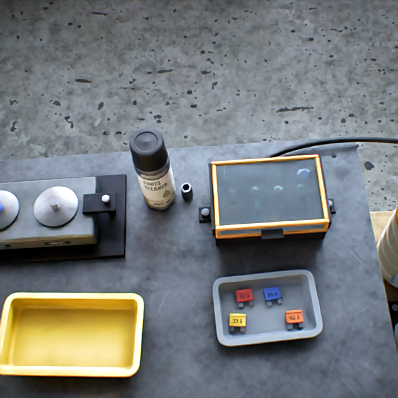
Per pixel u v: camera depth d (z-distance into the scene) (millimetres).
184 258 1101
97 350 1027
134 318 1049
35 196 1120
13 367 1021
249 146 1207
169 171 1059
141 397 989
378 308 1035
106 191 1165
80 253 1106
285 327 1025
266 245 1103
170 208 1152
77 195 1115
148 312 1057
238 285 1061
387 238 1310
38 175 1206
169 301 1064
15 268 1113
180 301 1063
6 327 1027
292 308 1040
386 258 1343
